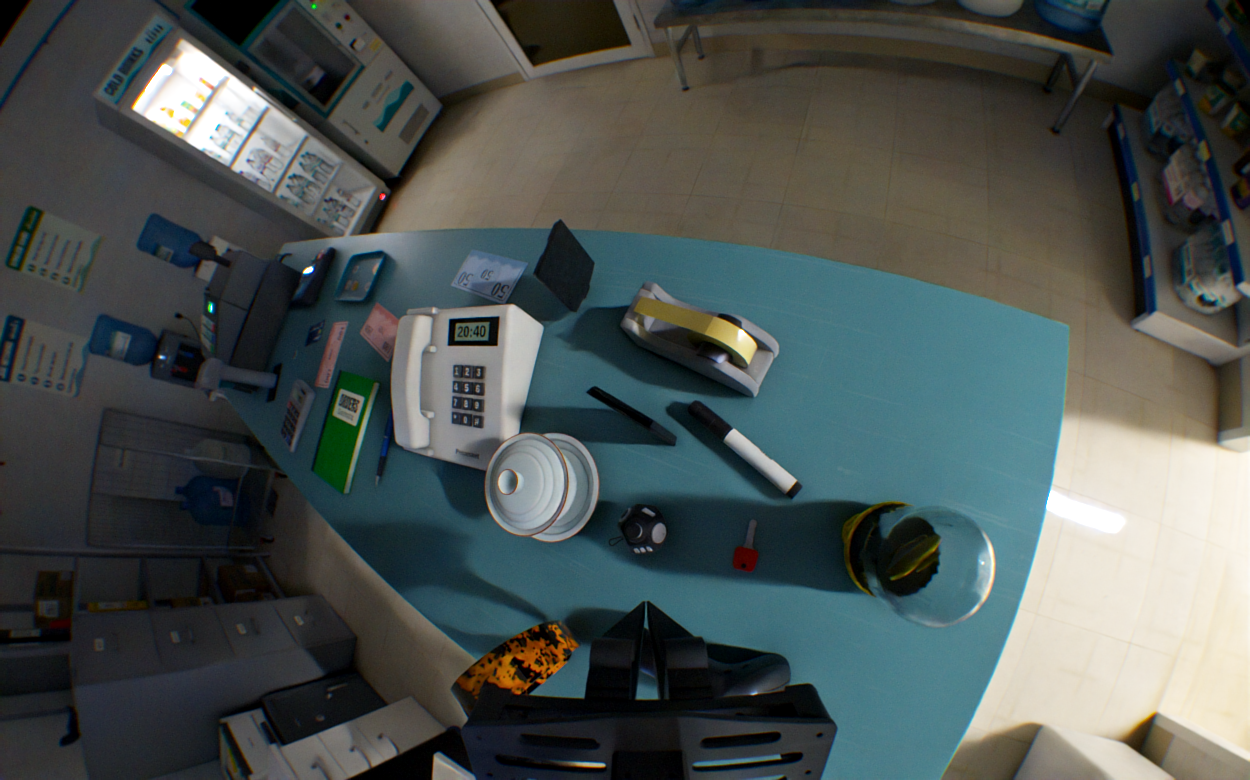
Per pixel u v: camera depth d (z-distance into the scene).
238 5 1.042
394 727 1.275
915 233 1.146
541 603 0.414
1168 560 0.638
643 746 0.120
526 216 1.845
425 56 2.090
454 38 1.906
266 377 0.773
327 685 1.492
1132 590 0.679
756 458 0.347
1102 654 0.681
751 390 0.353
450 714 1.444
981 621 0.258
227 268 0.721
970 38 1.011
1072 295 0.897
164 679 0.843
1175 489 0.663
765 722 0.118
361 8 1.647
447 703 1.460
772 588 0.334
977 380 0.298
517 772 0.123
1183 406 0.680
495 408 0.437
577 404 0.446
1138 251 0.757
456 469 0.496
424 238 0.646
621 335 0.443
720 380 0.376
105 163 1.065
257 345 0.805
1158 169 0.668
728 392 0.386
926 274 1.112
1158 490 0.692
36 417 1.064
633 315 0.379
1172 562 0.630
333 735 1.080
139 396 1.676
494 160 2.092
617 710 0.135
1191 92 0.434
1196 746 0.366
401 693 1.567
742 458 0.369
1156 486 0.697
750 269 0.402
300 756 0.916
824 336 0.361
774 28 1.409
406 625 1.622
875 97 1.285
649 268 0.448
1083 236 0.892
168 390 1.858
